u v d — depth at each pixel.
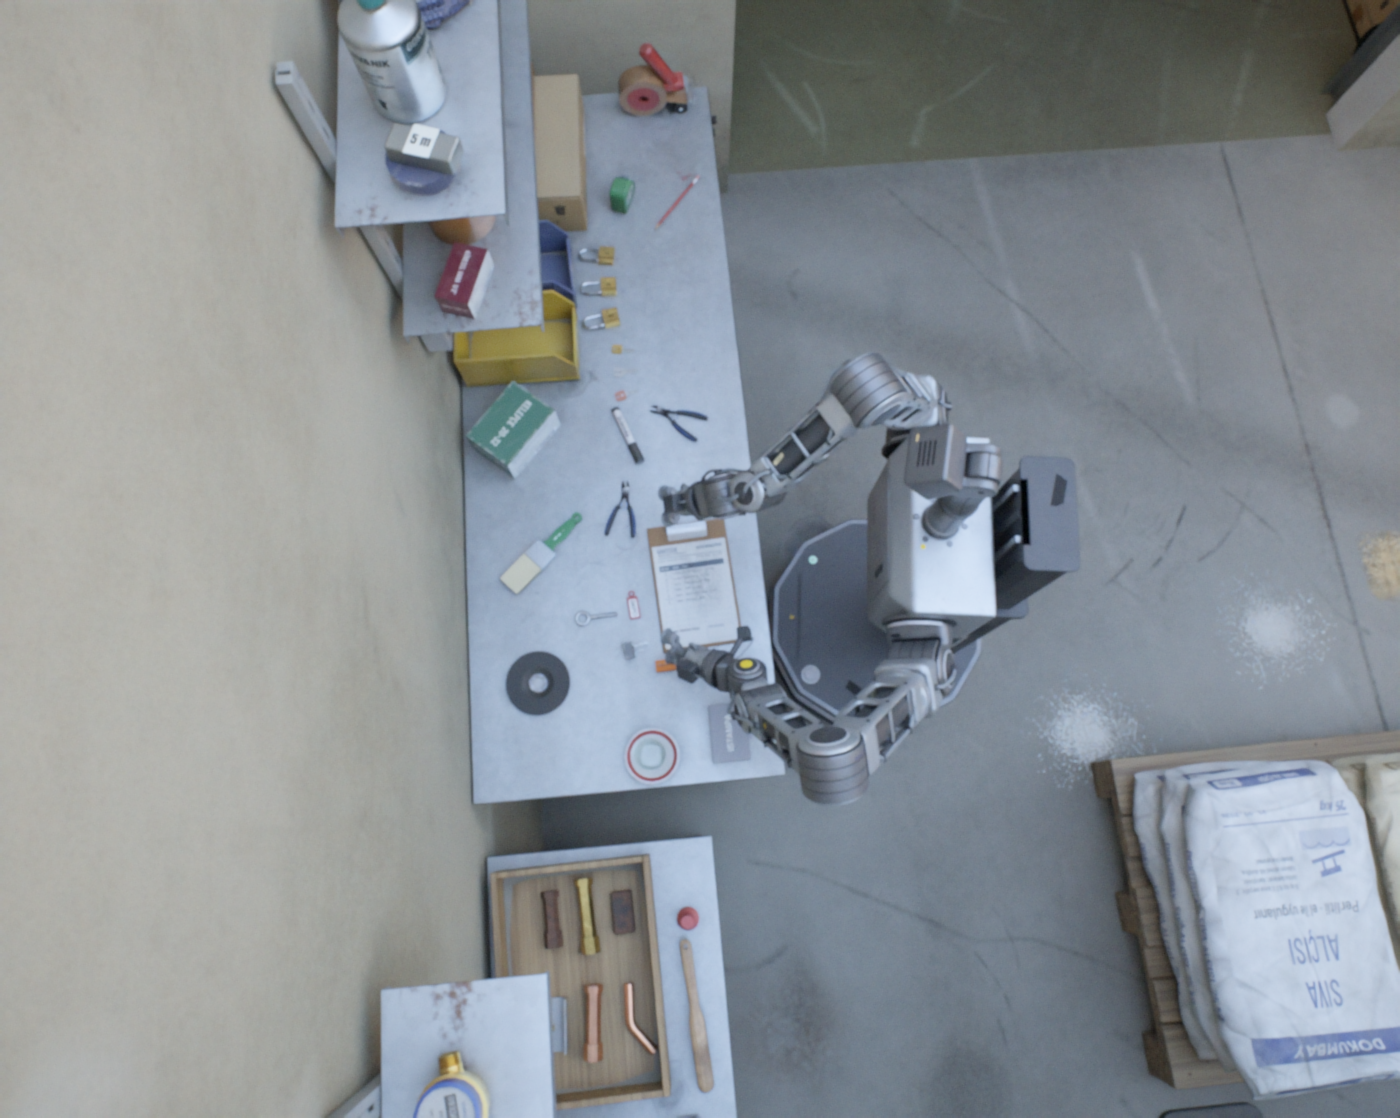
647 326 2.089
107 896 0.689
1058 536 1.569
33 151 0.679
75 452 0.697
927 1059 2.467
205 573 0.875
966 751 2.682
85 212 0.735
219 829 0.858
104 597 0.717
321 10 1.339
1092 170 3.207
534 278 1.546
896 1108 2.435
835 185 3.179
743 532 1.964
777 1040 2.476
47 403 0.670
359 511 1.323
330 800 1.124
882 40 3.344
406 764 1.434
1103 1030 2.489
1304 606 2.804
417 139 1.199
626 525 1.966
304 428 1.147
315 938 1.044
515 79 1.652
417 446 1.661
